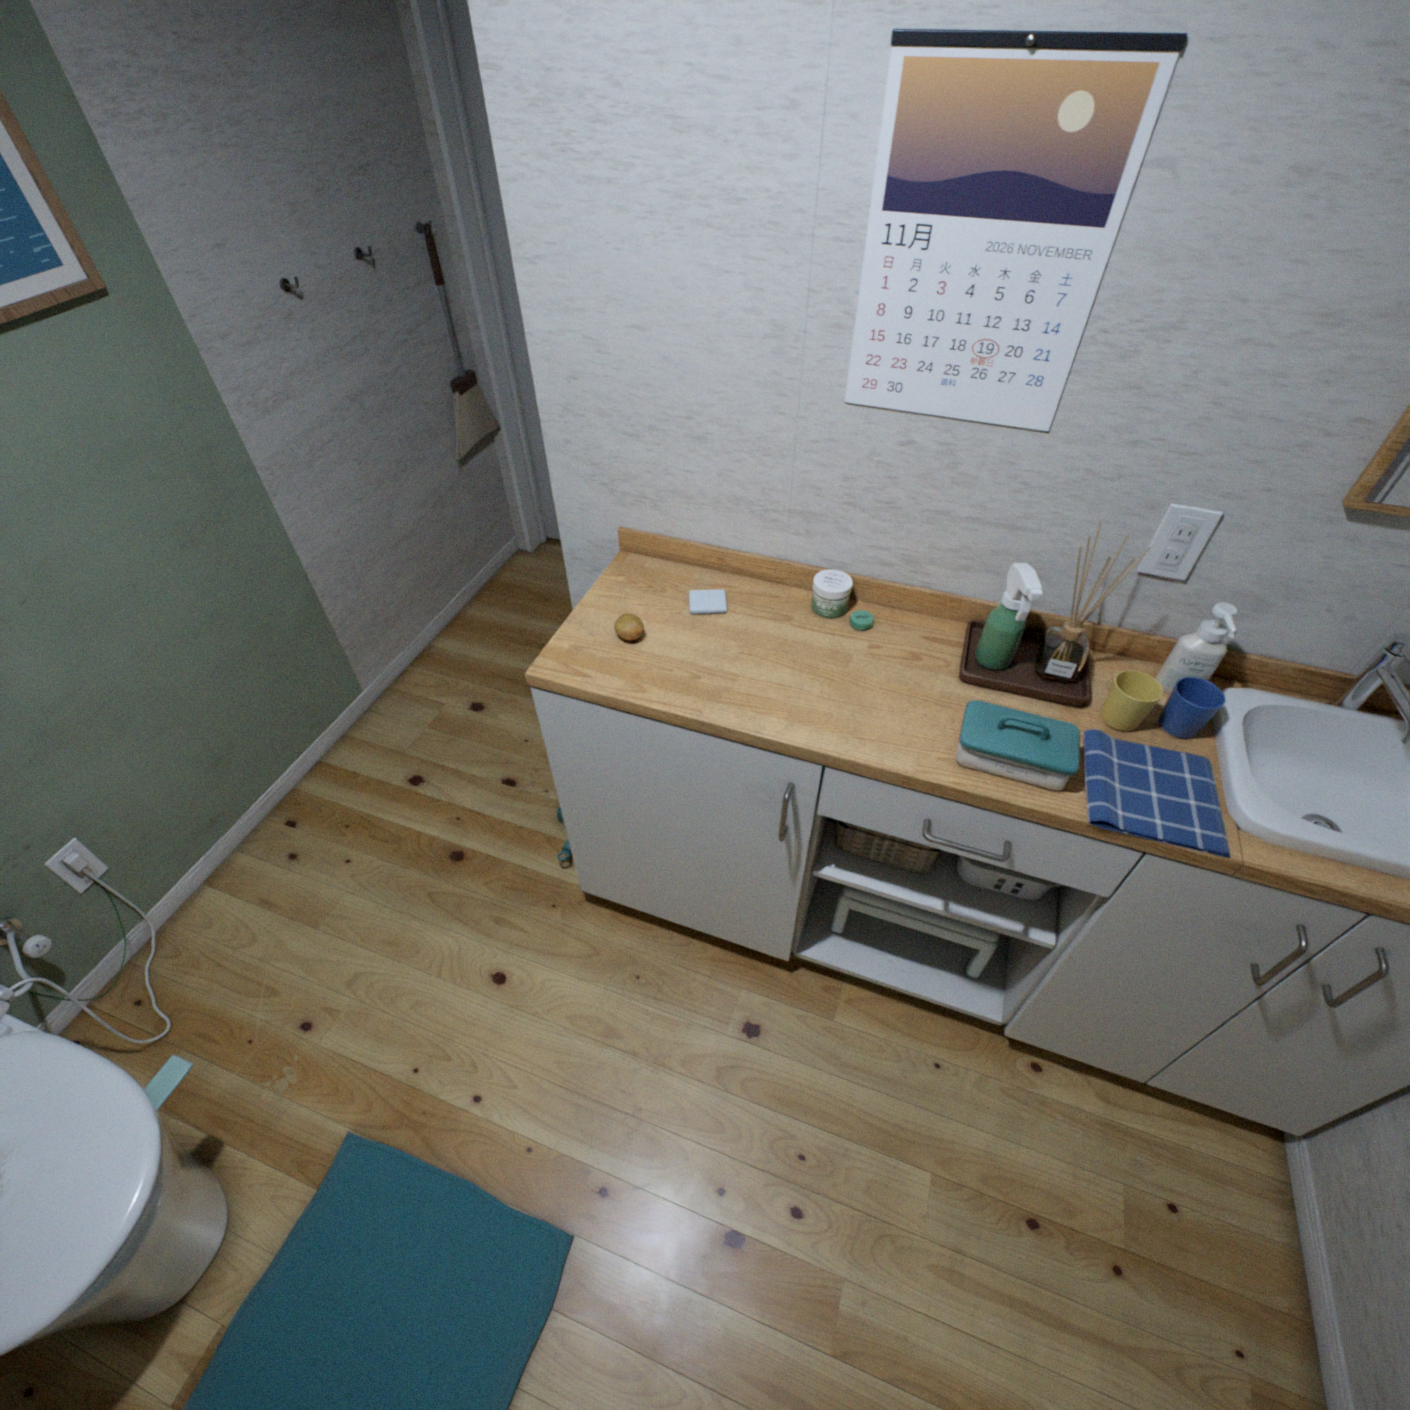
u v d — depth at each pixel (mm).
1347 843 959
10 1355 1243
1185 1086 1406
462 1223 1354
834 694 1198
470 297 2243
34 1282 958
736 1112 1492
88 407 1373
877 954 1631
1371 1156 1235
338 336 1862
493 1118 1489
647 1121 1482
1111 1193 1390
